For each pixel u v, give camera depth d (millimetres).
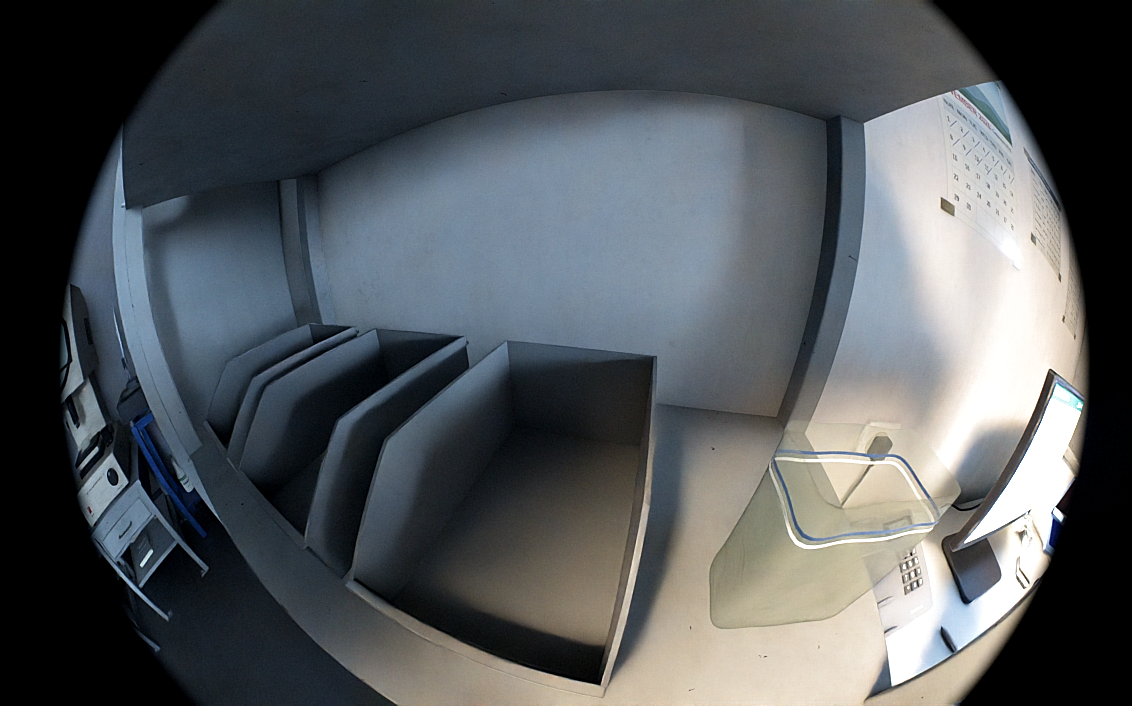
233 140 119
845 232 215
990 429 216
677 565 187
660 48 150
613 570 183
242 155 161
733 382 368
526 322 409
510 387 318
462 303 422
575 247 348
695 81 196
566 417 318
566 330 399
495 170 326
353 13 60
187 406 268
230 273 350
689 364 375
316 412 260
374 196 378
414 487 176
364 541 129
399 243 404
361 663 96
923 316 239
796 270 287
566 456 296
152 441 493
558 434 329
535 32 135
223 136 99
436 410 198
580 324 390
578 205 325
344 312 502
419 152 333
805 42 83
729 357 356
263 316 458
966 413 243
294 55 69
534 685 109
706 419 358
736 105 225
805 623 120
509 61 177
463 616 145
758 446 305
